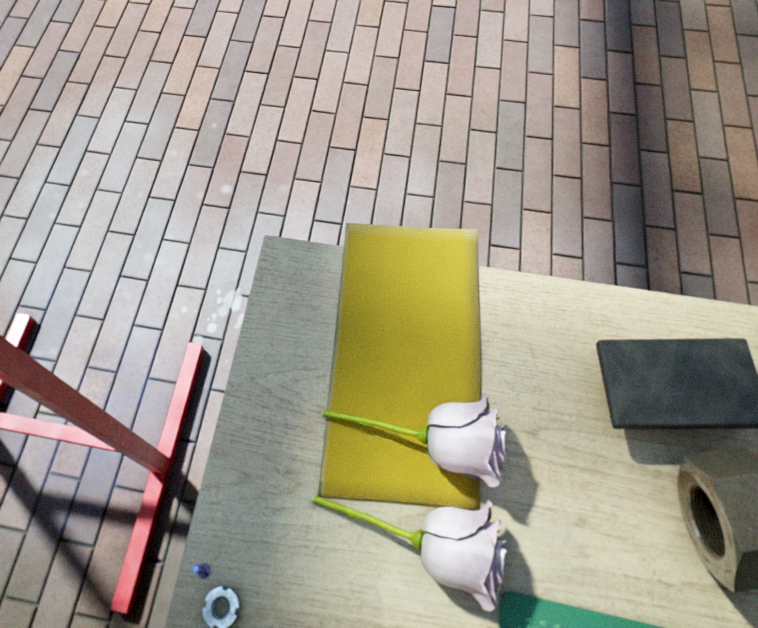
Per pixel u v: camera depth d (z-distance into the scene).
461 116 1.850
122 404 1.485
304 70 1.961
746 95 1.847
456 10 2.066
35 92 1.968
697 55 1.921
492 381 0.606
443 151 1.792
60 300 1.622
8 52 2.057
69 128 1.897
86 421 1.004
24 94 1.965
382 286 0.656
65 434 1.243
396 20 2.048
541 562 0.531
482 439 0.529
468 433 0.534
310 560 0.539
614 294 0.643
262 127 1.862
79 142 1.866
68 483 1.407
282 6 2.101
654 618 0.508
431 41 1.997
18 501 1.392
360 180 1.758
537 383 0.603
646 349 0.575
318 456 0.580
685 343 0.576
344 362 0.620
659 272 1.585
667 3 2.030
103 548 1.339
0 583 1.317
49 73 2.003
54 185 1.794
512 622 0.509
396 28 2.031
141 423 1.462
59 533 1.359
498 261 1.620
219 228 1.704
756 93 1.842
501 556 0.494
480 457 0.527
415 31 2.028
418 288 0.653
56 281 1.649
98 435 1.079
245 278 1.629
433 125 1.844
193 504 1.375
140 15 2.112
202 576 0.536
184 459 1.420
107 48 2.053
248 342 0.635
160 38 2.056
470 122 1.844
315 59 1.982
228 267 1.646
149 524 1.331
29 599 1.301
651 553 0.531
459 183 1.738
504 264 1.615
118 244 1.693
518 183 1.731
